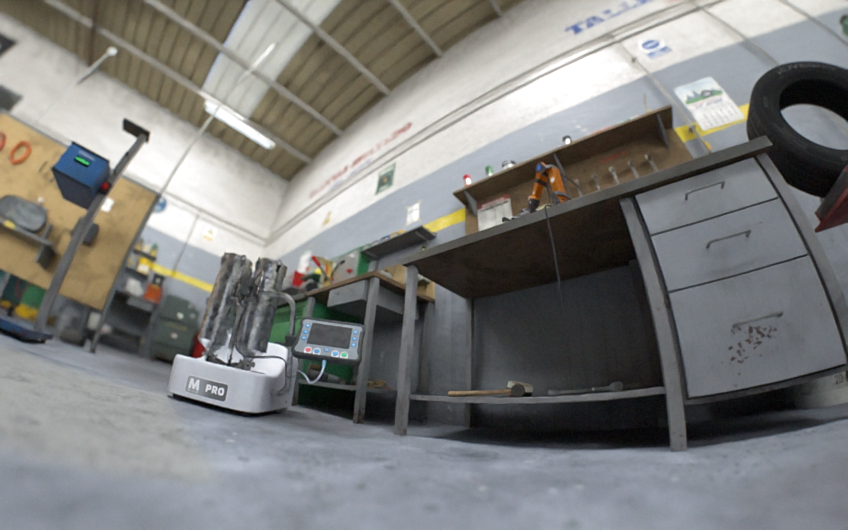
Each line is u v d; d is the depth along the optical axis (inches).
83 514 4.61
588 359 49.44
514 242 46.53
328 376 72.75
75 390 17.98
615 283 51.34
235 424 29.74
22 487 3.72
